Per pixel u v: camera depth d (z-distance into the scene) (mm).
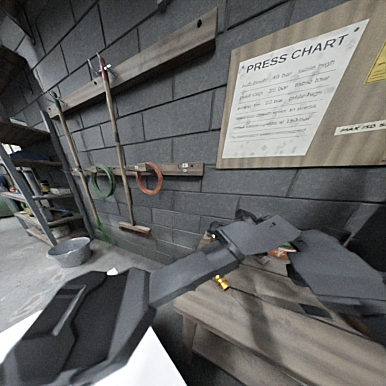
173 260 920
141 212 860
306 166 389
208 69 411
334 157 355
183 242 789
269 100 368
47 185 1237
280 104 362
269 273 356
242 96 391
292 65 325
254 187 487
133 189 805
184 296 283
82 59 605
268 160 425
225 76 400
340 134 334
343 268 117
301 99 341
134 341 100
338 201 399
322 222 435
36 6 604
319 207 423
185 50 390
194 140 519
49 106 798
